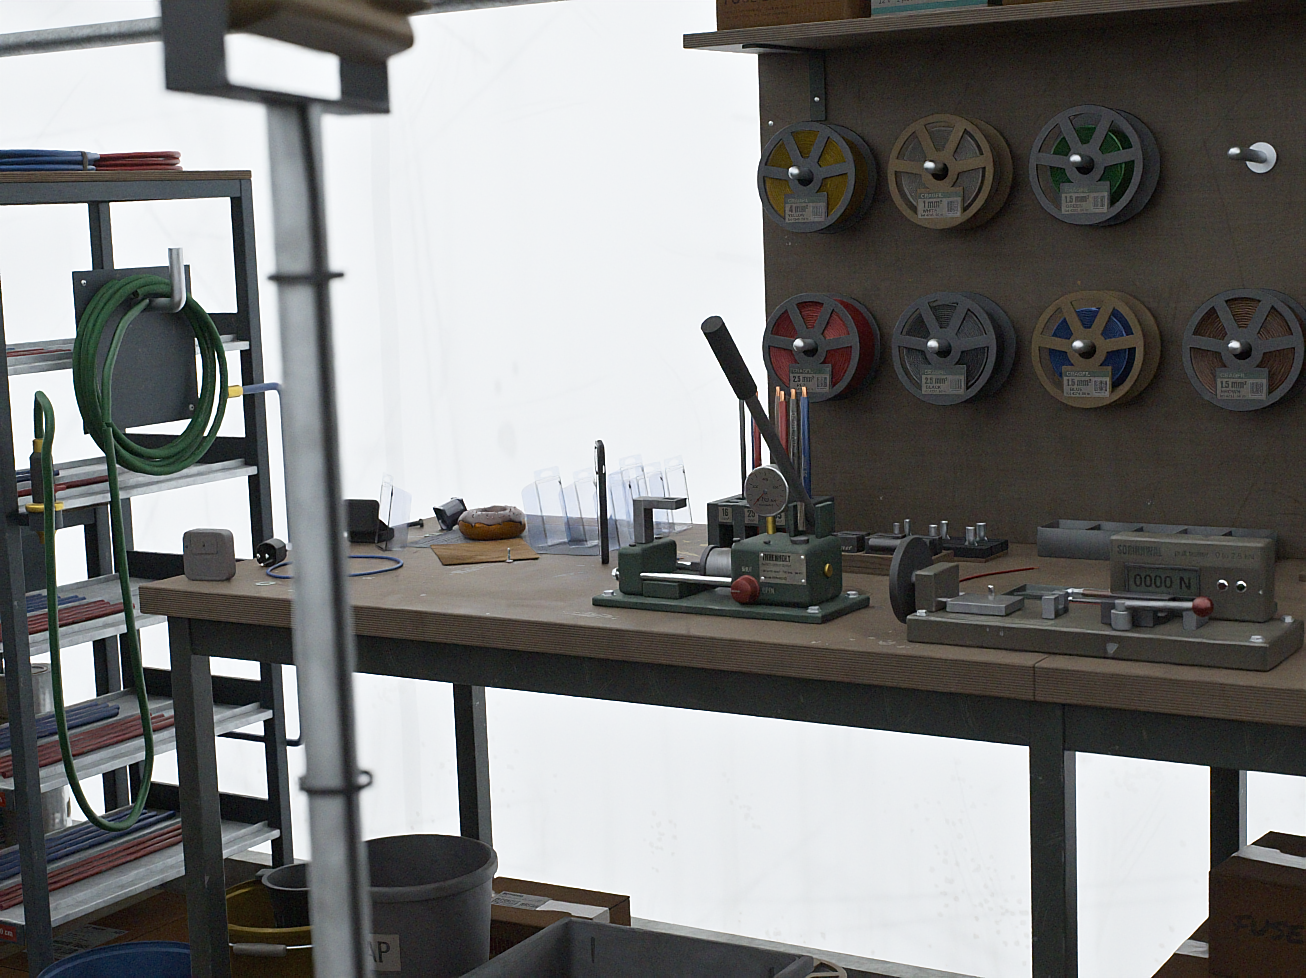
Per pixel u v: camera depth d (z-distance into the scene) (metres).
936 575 2.334
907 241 2.984
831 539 2.523
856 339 2.950
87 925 3.625
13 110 4.446
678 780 3.778
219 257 4.194
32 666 3.998
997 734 2.271
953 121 2.833
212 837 2.947
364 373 4.039
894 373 3.022
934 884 3.531
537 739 3.935
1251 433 2.761
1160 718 2.171
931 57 2.928
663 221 3.643
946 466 2.999
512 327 3.840
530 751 3.948
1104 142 2.730
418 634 2.635
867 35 2.783
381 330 4.004
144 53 4.234
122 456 3.370
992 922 3.483
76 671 4.574
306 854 4.285
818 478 3.111
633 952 2.997
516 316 3.832
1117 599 2.212
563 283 3.769
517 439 3.871
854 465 3.076
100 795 4.593
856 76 2.992
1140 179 2.704
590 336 3.751
